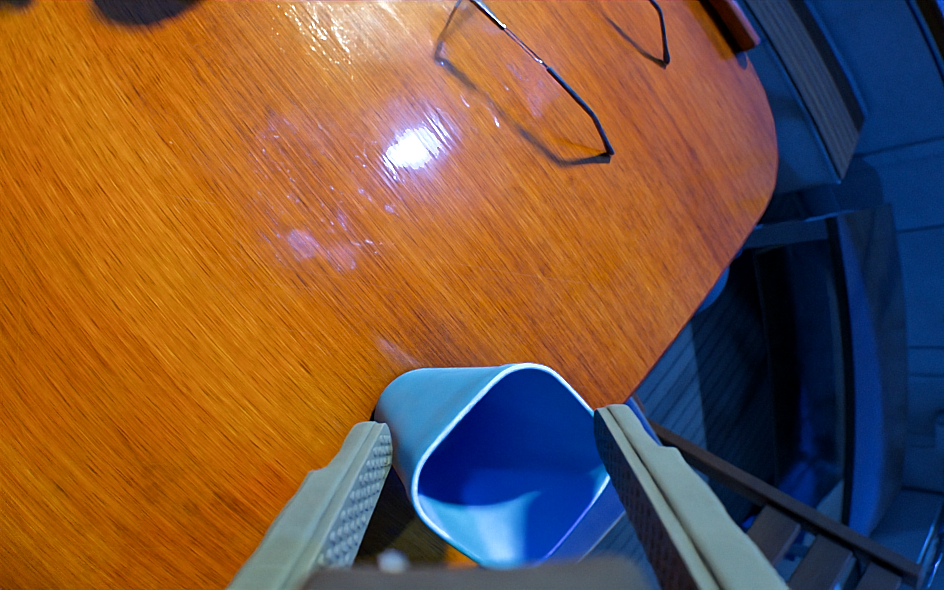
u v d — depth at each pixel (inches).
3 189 5.88
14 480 5.63
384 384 8.78
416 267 9.20
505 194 10.17
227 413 7.53
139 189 7.06
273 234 8.07
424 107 9.46
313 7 8.51
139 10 6.97
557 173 10.81
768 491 21.92
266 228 8.02
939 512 73.78
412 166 9.28
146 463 6.83
